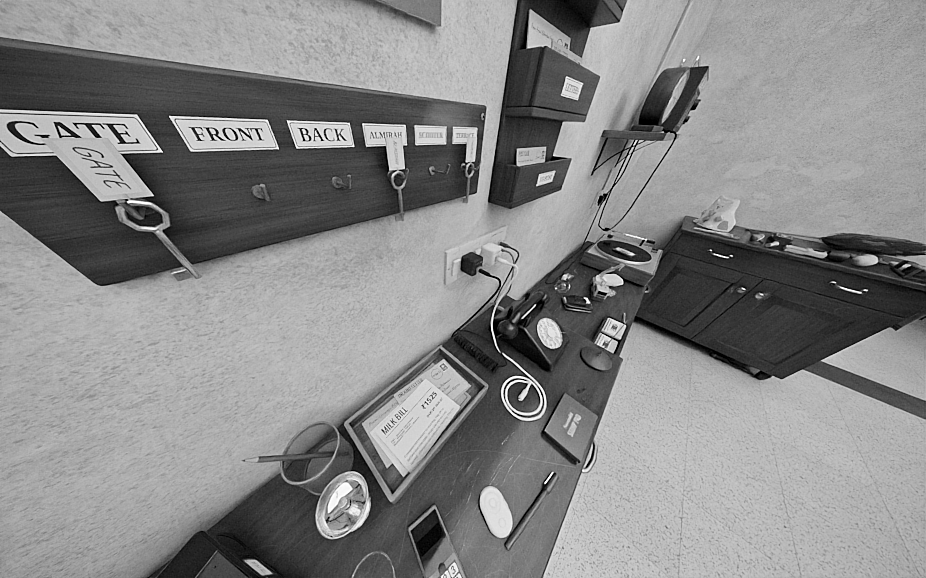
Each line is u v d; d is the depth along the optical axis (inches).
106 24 4.84
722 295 52.15
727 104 49.04
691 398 50.53
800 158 45.82
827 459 41.89
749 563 31.22
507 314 22.96
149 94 5.27
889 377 57.29
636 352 60.49
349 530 11.11
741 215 54.27
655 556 31.39
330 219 9.58
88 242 5.61
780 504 36.43
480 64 11.98
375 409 18.20
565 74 14.10
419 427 16.95
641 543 32.33
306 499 13.92
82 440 7.67
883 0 35.30
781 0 40.56
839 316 42.38
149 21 5.16
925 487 39.03
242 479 13.64
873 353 63.67
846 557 32.05
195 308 8.19
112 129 5.13
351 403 18.16
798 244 46.65
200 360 9.08
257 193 7.43
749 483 38.49
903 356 63.22
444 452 16.22
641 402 49.30
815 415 48.55
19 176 4.65
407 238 14.09
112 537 9.83
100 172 4.97
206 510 12.79
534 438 17.20
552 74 13.15
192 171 6.27
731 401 50.35
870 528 34.57
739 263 48.14
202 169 6.38
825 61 40.19
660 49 31.97
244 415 11.69
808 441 44.27
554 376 21.59
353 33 7.77
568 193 32.67
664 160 59.26
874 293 38.73
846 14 37.48
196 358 8.95
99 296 6.49
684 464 40.33
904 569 31.35
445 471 15.34
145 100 5.26
